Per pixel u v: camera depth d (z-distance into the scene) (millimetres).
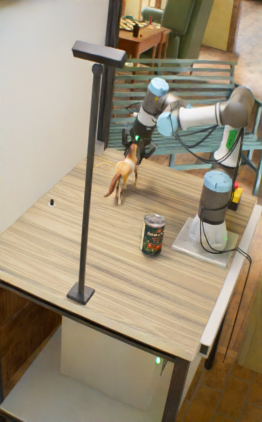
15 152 1579
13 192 1633
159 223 1592
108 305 1428
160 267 1589
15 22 1372
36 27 1482
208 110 1535
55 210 1771
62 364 1959
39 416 1804
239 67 6413
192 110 1560
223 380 2351
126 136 1842
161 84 1669
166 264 1604
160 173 2065
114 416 1848
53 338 2129
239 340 2576
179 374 1390
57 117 1777
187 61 3515
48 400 1869
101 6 1844
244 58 6810
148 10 5725
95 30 1858
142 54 5292
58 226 1699
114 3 1892
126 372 1834
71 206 1802
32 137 1653
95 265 1561
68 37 1684
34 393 1886
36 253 1573
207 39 7035
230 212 1891
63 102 1788
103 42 1953
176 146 3197
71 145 1945
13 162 1584
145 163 2117
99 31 1892
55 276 1499
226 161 1656
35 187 1766
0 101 1423
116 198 1877
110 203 1846
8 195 1609
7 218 1640
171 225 1779
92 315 1405
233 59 6679
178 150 3155
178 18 4964
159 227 1577
